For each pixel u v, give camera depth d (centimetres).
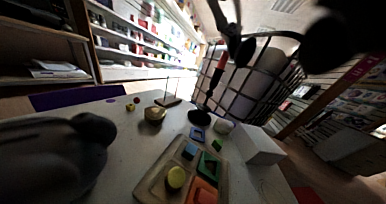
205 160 20.9
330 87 114.8
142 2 161.3
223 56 27.3
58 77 89.6
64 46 108.1
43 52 96.5
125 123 24.9
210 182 17.6
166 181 14.0
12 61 82.9
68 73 94.9
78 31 111.8
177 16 253.5
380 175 162.2
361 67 97.0
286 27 240.6
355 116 153.6
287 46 327.3
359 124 141.5
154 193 13.0
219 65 28.9
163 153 19.9
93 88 36.2
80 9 93.4
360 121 142.0
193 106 50.1
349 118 156.4
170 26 249.1
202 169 18.6
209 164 21.5
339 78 108.6
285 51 368.4
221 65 28.6
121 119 25.6
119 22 146.1
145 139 22.7
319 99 124.3
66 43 108.5
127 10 130.8
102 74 132.4
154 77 242.5
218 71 29.5
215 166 21.0
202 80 112.7
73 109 22.6
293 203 19.5
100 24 111.8
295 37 41.8
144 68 202.3
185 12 239.0
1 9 56.6
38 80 76.9
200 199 12.7
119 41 159.5
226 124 33.1
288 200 19.8
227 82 80.4
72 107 23.0
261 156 24.1
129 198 12.7
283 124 165.7
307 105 136.1
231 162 25.0
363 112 141.0
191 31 345.8
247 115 73.8
